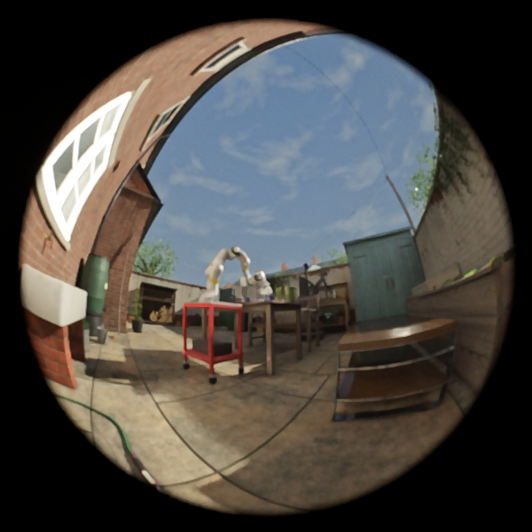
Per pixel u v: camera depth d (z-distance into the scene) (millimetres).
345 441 270
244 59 1081
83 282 1065
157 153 3628
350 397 456
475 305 208
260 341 3140
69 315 298
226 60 910
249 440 358
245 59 1102
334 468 134
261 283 1783
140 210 2590
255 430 437
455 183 503
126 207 2282
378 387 454
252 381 1066
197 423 425
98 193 1072
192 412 511
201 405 607
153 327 3649
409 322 633
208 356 1097
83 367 335
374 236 2849
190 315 6073
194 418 461
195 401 637
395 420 257
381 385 460
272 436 392
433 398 211
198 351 1191
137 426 220
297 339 1774
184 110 2368
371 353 997
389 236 2709
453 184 526
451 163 401
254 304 1534
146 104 671
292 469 173
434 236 1398
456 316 399
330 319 3579
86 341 609
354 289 3008
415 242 2300
